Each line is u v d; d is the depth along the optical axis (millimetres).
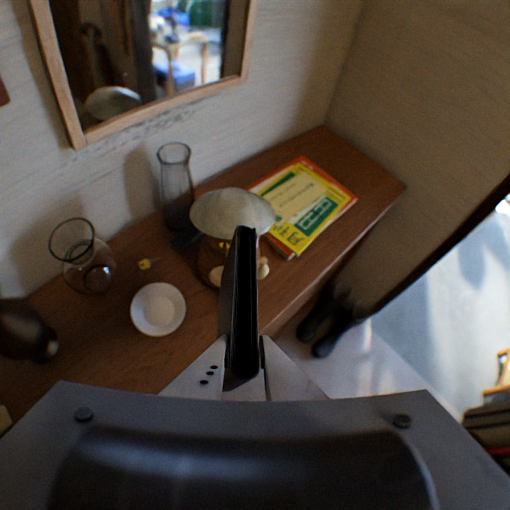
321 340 1519
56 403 72
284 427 75
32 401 419
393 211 1037
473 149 690
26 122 325
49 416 66
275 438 55
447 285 1903
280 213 717
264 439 54
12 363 445
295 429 75
